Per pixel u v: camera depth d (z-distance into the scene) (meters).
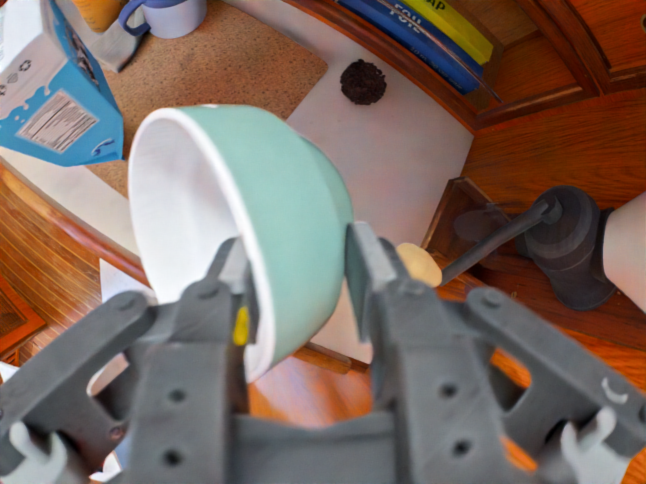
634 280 0.099
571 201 0.148
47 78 0.098
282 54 0.357
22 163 0.252
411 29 0.346
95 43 0.257
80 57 0.131
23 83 0.081
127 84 0.297
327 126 0.387
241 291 0.068
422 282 0.066
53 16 0.081
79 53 0.130
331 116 0.388
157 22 0.259
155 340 0.052
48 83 0.102
